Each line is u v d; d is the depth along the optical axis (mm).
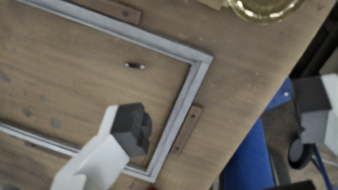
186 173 526
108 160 107
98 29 368
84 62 415
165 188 561
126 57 399
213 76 397
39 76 442
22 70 440
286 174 1513
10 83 460
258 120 1059
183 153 496
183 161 508
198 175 524
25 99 475
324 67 1102
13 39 409
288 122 1478
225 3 336
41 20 385
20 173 608
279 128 1510
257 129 1001
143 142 112
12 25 395
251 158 872
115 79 424
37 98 470
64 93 455
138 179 557
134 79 419
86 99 456
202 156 494
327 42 1095
